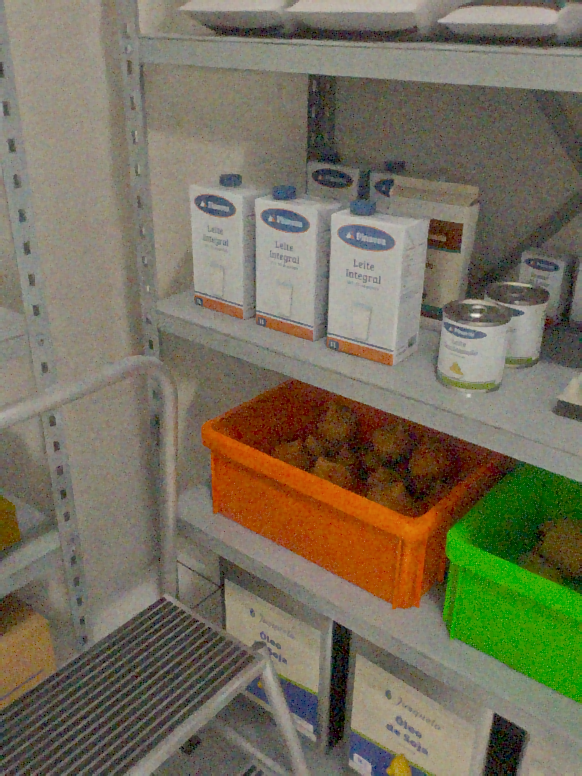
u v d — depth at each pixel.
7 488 1.499
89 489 1.675
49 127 1.339
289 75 1.247
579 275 0.957
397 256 0.810
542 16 0.652
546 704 0.859
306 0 0.767
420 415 0.803
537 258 0.975
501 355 0.799
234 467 1.110
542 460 0.728
